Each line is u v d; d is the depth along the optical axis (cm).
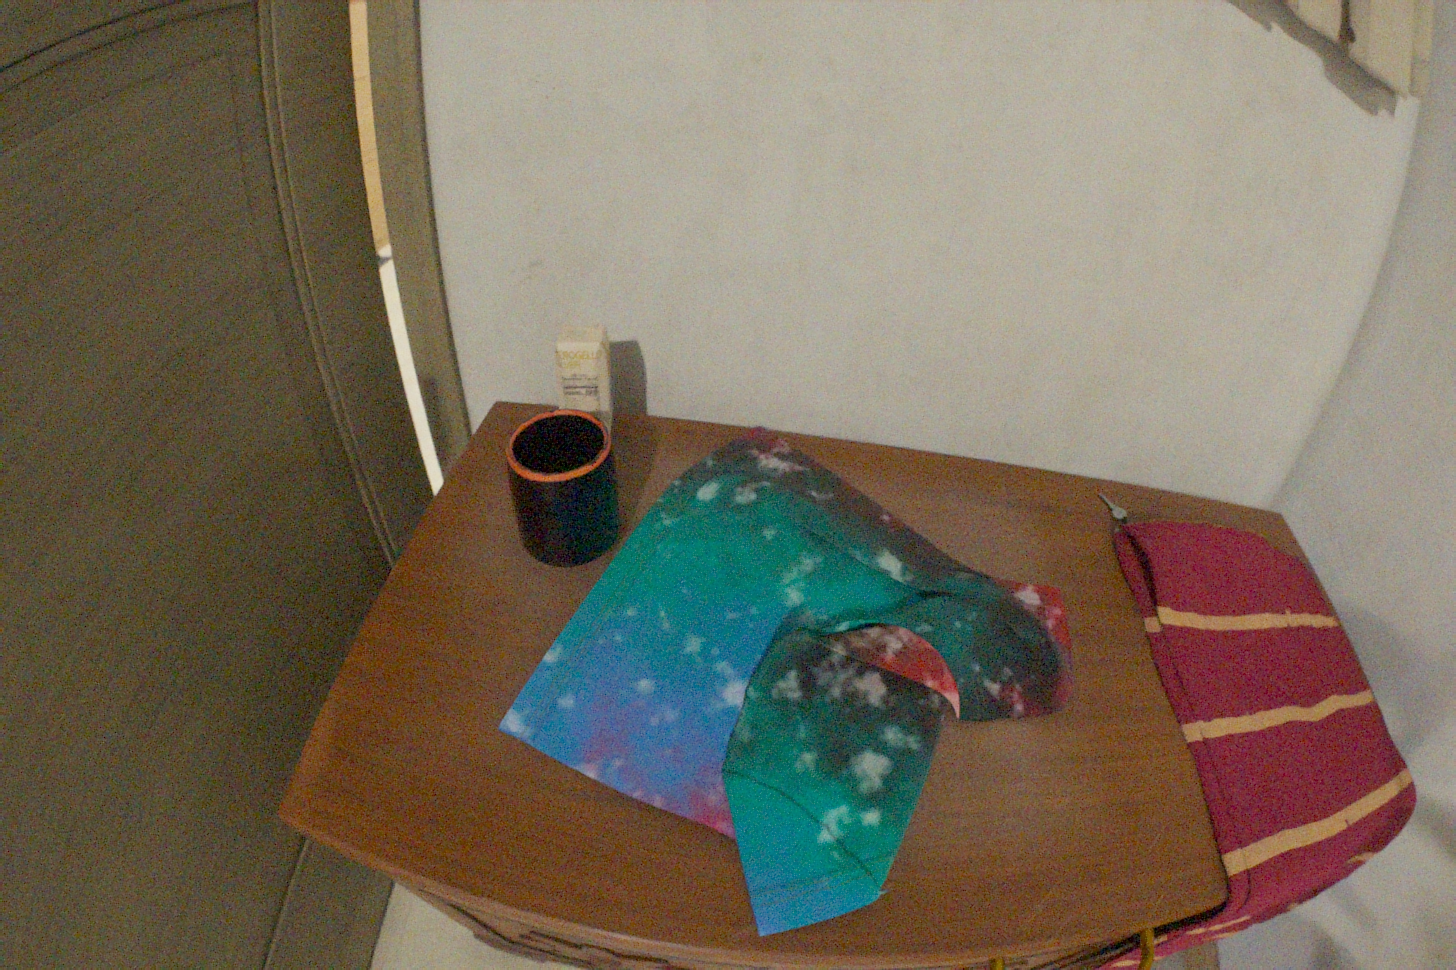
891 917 26.3
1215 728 33.3
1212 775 30.4
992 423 61.2
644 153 48.0
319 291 45.5
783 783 31.4
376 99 43.6
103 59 14.1
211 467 34.6
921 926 25.8
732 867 28.4
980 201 47.0
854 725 34.3
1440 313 27.0
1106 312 51.1
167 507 29.8
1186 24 31.3
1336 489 47.9
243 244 34.2
